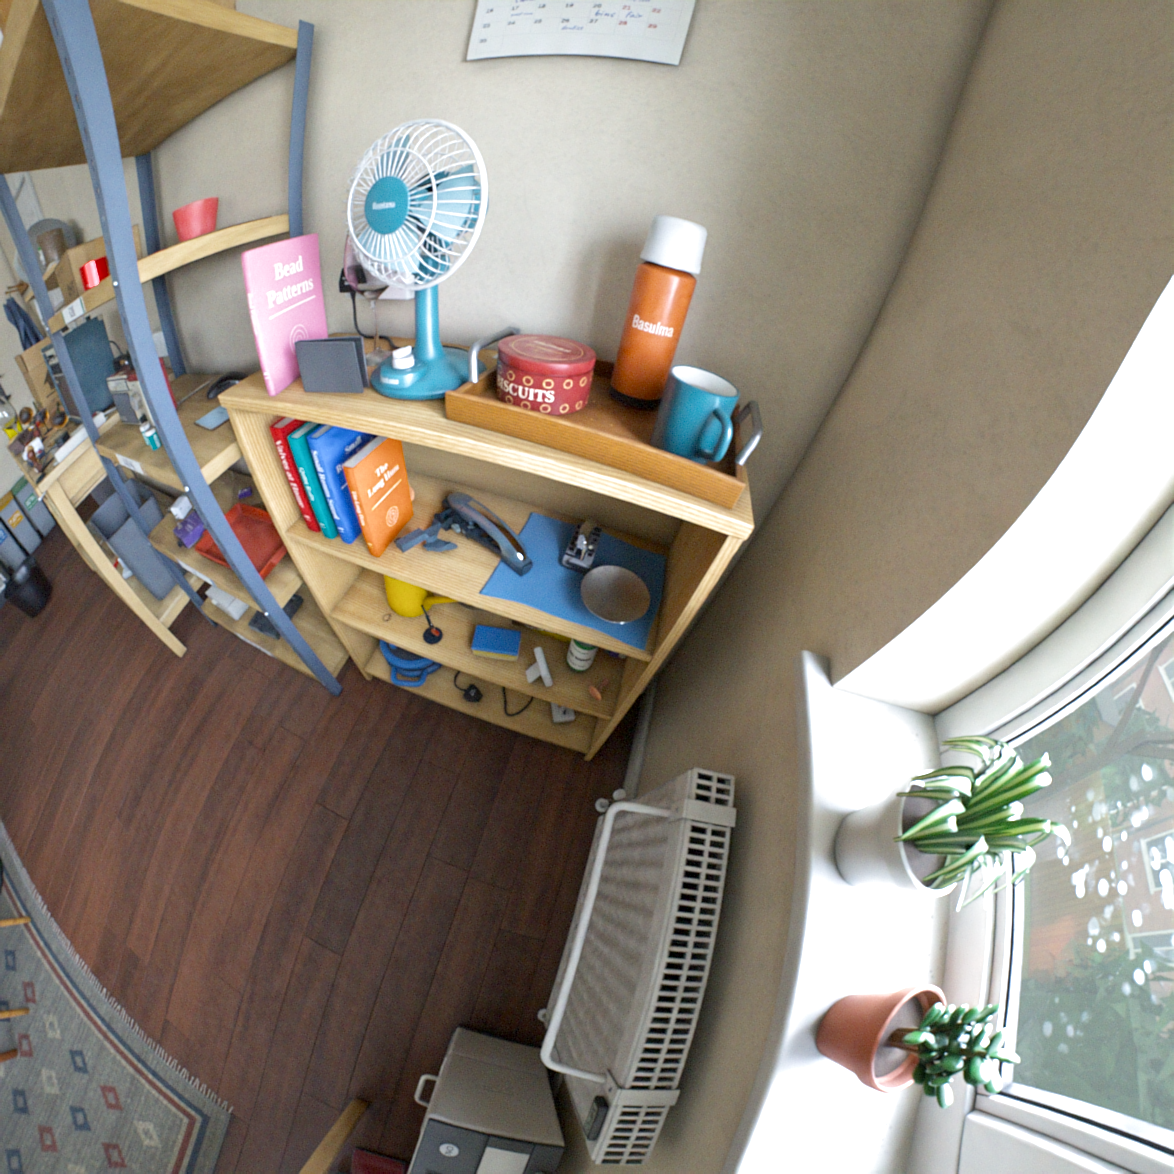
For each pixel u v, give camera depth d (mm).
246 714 976
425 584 636
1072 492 135
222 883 626
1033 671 229
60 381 340
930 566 264
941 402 267
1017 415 170
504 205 407
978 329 202
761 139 264
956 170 152
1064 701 186
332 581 849
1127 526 114
